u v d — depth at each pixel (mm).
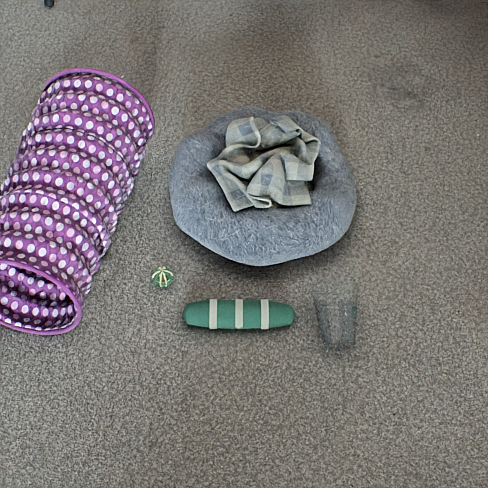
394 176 1952
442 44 2265
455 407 1578
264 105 2097
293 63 2202
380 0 2385
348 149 2005
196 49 2231
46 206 1574
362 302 1726
